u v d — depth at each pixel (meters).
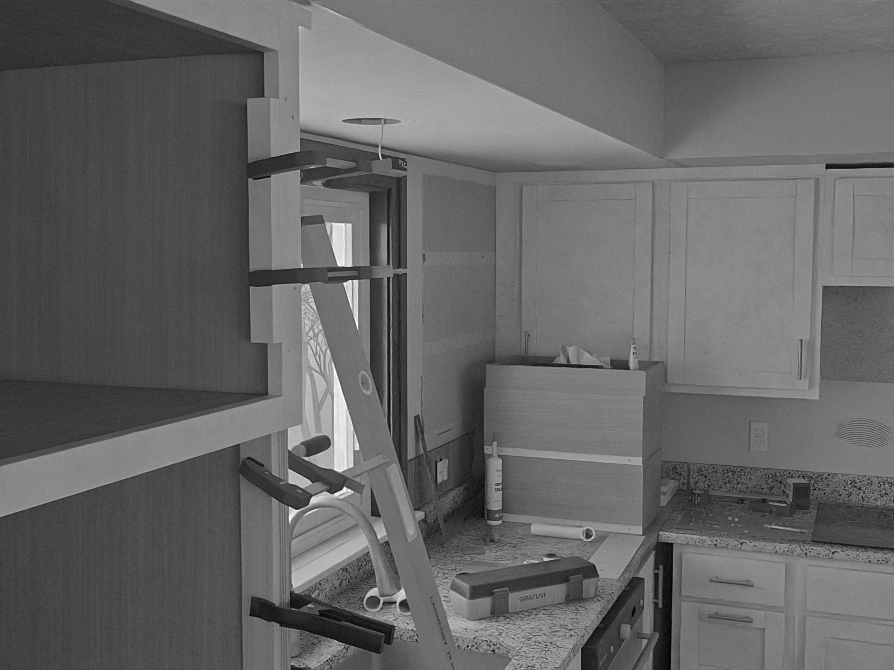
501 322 3.915
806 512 3.649
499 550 3.183
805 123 3.122
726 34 2.810
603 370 3.370
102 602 1.332
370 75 1.716
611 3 2.458
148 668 1.313
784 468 3.877
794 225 3.498
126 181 1.270
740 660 3.351
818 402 3.816
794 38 2.862
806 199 3.470
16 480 0.818
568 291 3.797
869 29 2.744
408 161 3.143
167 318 1.263
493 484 3.472
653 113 3.113
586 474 3.418
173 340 1.262
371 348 3.063
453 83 1.798
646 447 3.411
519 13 1.907
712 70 3.208
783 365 3.544
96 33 1.097
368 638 1.183
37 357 1.340
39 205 1.321
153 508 1.292
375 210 3.025
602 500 3.405
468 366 3.676
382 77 1.736
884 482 3.735
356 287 2.964
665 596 3.760
